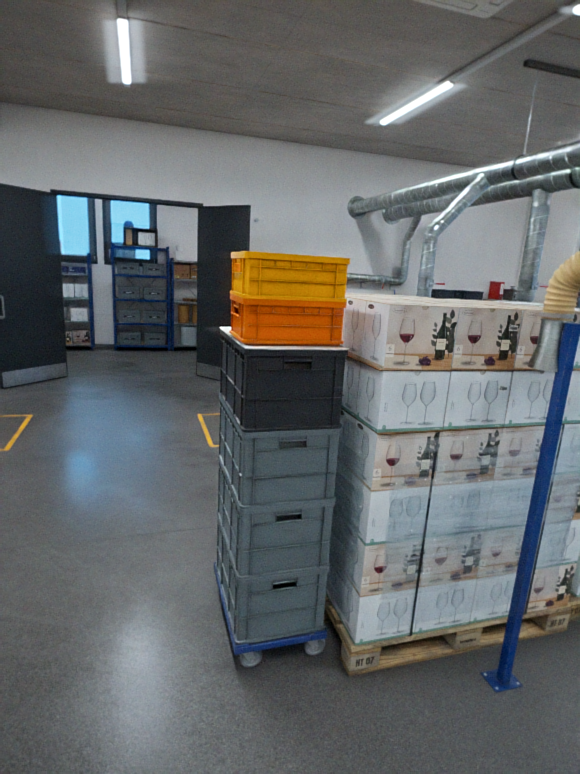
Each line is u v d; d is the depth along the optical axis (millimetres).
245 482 1829
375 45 4009
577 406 2088
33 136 6239
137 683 1990
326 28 3776
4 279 5995
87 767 1650
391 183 7775
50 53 4537
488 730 1870
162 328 9861
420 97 4993
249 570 1931
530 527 1907
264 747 1754
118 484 3750
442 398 1873
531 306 2141
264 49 4203
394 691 2021
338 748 1766
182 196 6929
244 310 1730
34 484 3672
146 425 5143
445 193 5398
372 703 1959
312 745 1771
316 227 7602
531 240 5050
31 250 6240
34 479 3754
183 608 2439
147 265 9089
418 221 7455
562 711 1972
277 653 2187
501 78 4517
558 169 3941
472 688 2058
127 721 1823
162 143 6687
